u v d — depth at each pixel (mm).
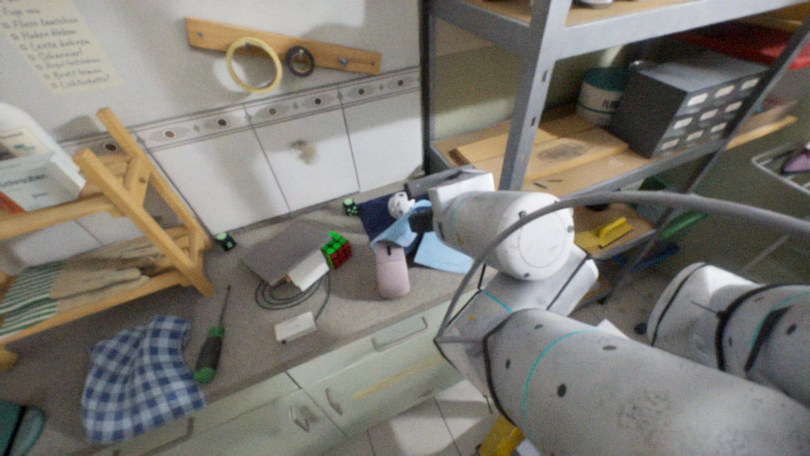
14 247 650
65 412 544
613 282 1523
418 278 705
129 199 508
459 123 1002
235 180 750
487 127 1016
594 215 1279
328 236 702
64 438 517
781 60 793
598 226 1215
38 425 523
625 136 896
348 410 960
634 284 1679
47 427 529
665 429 128
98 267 632
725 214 151
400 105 799
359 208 874
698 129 890
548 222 331
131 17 511
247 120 675
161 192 654
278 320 648
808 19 734
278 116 696
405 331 766
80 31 498
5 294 595
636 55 1098
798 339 178
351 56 671
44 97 530
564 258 349
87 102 557
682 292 366
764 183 1206
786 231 134
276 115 693
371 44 686
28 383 581
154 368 546
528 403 212
